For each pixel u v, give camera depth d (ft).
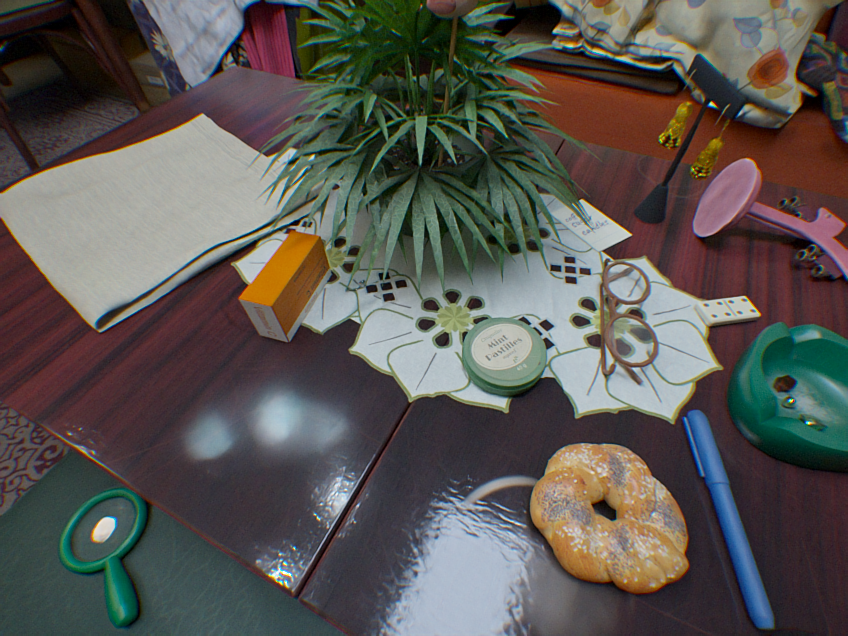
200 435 1.025
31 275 1.383
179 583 1.321
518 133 1.282
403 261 1.391
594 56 3.356
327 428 1.031
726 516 0.860
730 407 1.027
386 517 0.901
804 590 0.807
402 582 0.826
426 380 1.107
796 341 1.072
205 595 1.300
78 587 1.319
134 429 1.037
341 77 1.081
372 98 1.034
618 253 1.401
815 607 0.790
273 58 3.549
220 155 1.803
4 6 4.552
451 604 0.803
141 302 1.274
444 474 0.956
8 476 2.919
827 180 3.252
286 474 0.962
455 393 1.082
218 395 1.093
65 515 1.459
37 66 7.529
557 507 0.833
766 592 0.806
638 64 3.199
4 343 1.210
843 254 1.324
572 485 0.845
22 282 1.363
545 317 1.233
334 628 1.243
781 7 2.695
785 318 1.219
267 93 2.206
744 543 0.824
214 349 1.184
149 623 1.258
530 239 1.448
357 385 1.104
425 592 0.815
